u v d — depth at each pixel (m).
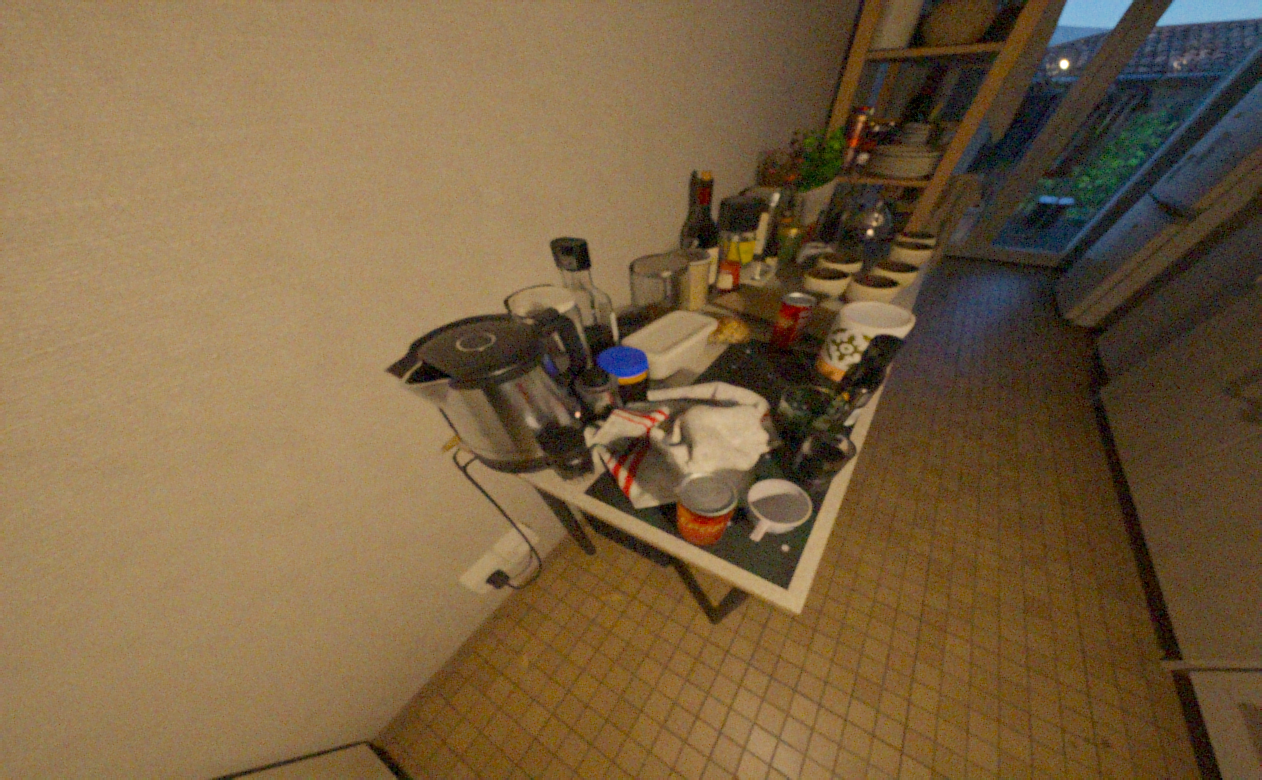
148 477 0.305
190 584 0.365
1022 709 0.794
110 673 0.345
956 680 0.835
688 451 0.482
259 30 0.250
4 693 0.294
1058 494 1.192
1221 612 0.776
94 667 0.333
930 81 1.549
